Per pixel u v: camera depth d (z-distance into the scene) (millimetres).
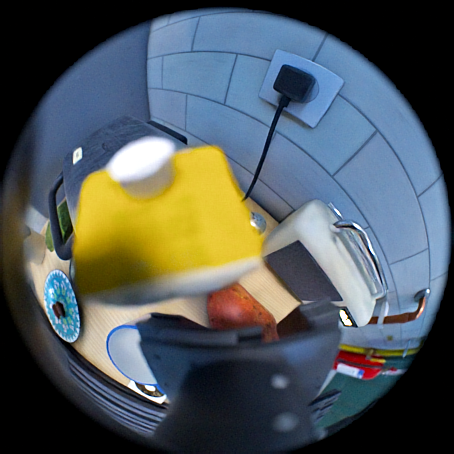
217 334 59
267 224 272
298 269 160
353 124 72
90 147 135
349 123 75
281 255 172
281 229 168
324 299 73
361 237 96
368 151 79
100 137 146
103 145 139
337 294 123
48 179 130
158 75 147
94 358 111
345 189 138
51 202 110
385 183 81
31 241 92
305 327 62
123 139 148
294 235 138
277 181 219
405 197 60
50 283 121
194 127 241
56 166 137
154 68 128
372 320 151
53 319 93
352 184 124
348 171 118
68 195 104
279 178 212
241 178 274
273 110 130
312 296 168
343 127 85
